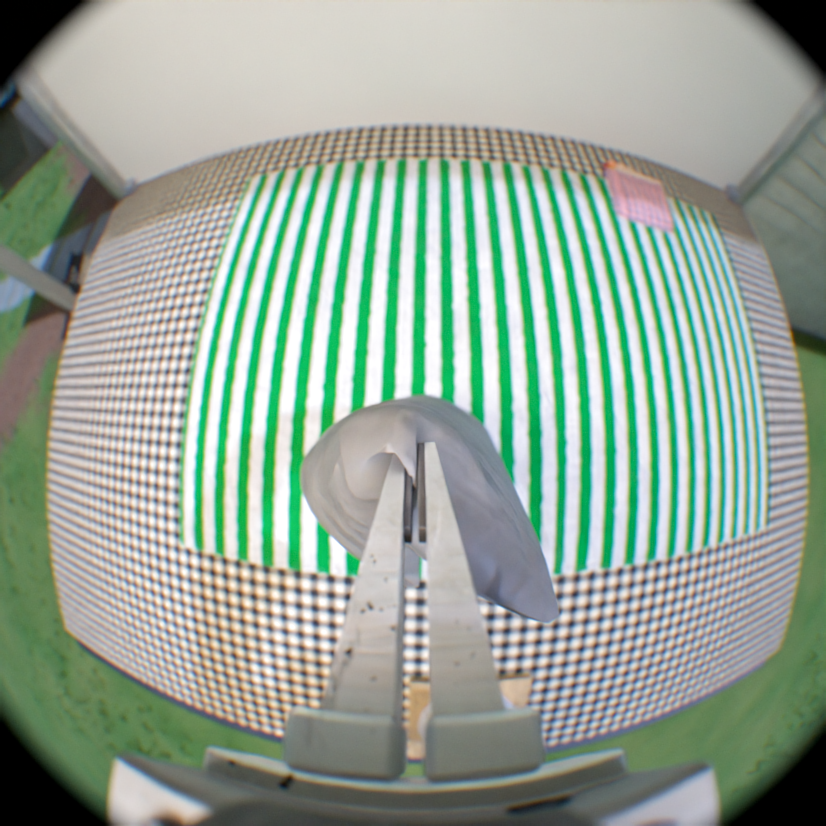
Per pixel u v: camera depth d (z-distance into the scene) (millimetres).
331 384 522
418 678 429
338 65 457
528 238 560
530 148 612
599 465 486
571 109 533
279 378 527
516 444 496
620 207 569
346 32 376
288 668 437
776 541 430
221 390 527
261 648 445
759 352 510
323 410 515
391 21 357
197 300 564
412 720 400
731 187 564
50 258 1720
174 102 442
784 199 535
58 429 529
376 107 582
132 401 532
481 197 582
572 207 576
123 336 561
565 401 506
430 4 317
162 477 503
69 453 517
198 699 416
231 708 415
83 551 474
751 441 476
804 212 524
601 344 521
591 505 475
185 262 584
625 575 450
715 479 469
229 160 643
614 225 567
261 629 452
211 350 541
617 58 359
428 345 528
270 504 490
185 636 446
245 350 538
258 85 472
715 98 338
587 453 490
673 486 472
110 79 283
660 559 451
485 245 560
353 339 534
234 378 530
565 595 451
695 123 438
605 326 526
